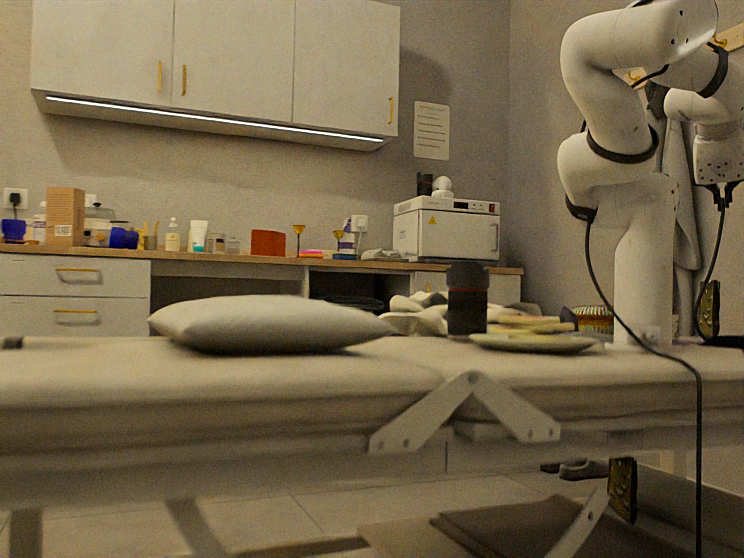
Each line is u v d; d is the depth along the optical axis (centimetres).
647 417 89.1
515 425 78.8
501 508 144.2
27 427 58.7
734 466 216.1
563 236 303.4
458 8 339.3
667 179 107.0
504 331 102.0
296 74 270.8
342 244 298.3
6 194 255.9
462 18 340.1
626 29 89.8
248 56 263.0
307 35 273.0
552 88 314.8
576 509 142.7
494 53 347.4
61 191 226.1
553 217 310.9
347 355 88.6
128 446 63.0
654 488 149.5
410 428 72.9
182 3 253.3
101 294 227.0
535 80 328.1
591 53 94.6
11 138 257.8
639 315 107.0
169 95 250.7
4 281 215.5
